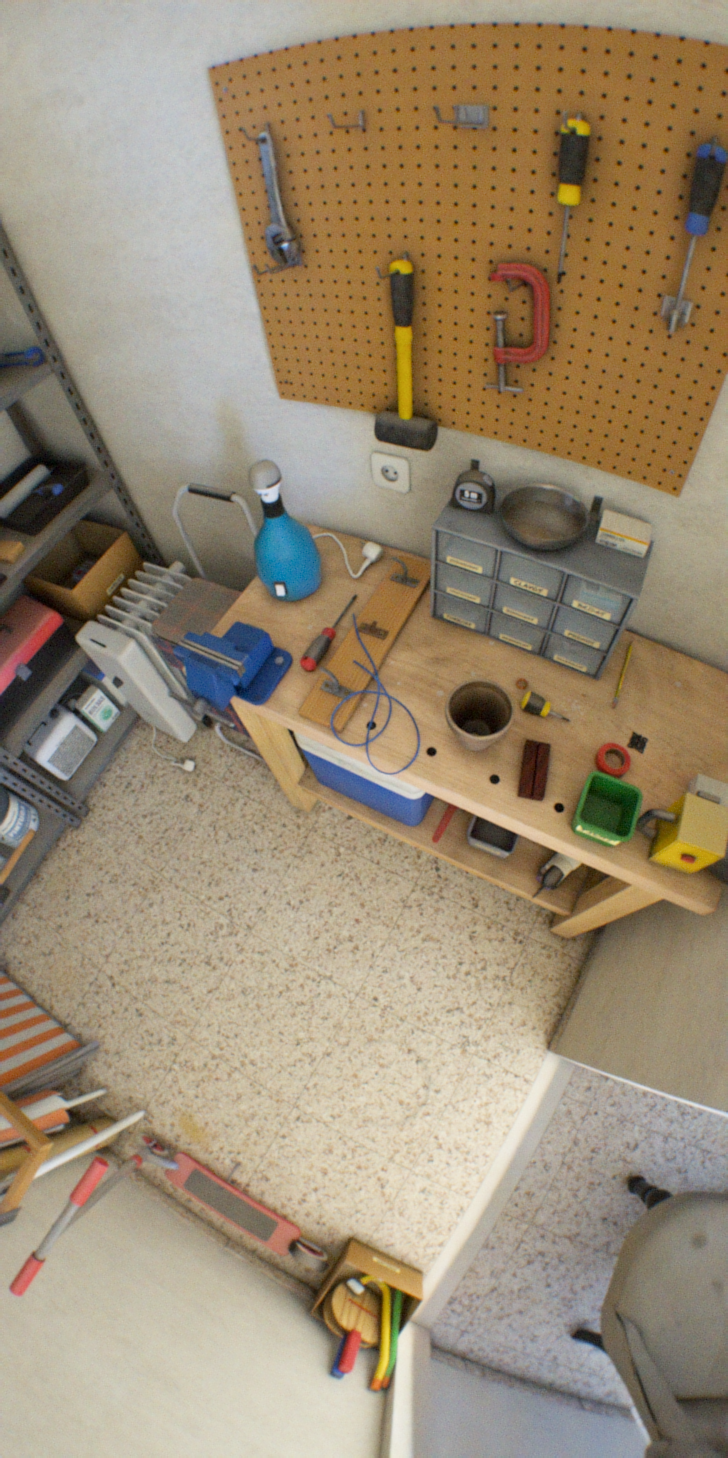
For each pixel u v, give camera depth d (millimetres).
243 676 975
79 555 1831
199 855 1788
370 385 818
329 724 946
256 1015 1522
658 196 379
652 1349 651
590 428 693
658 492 736
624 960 1177
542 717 929
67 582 1797
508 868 1426
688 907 777
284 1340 828
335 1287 1096
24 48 387
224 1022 1517
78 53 400
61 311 947
